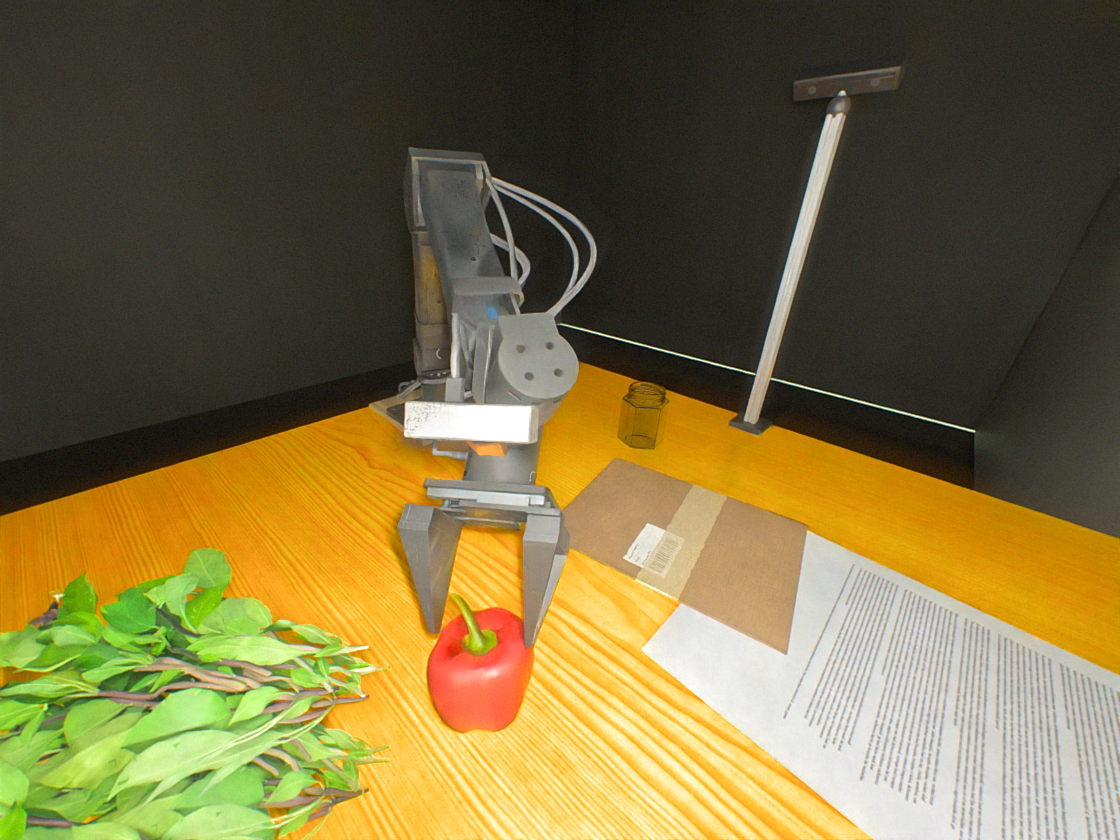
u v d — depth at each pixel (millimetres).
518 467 337
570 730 327
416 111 2766
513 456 339
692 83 2996
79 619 254
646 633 404
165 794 235
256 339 2523
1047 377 1667
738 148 2929
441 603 341
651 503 578
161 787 208
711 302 3389
